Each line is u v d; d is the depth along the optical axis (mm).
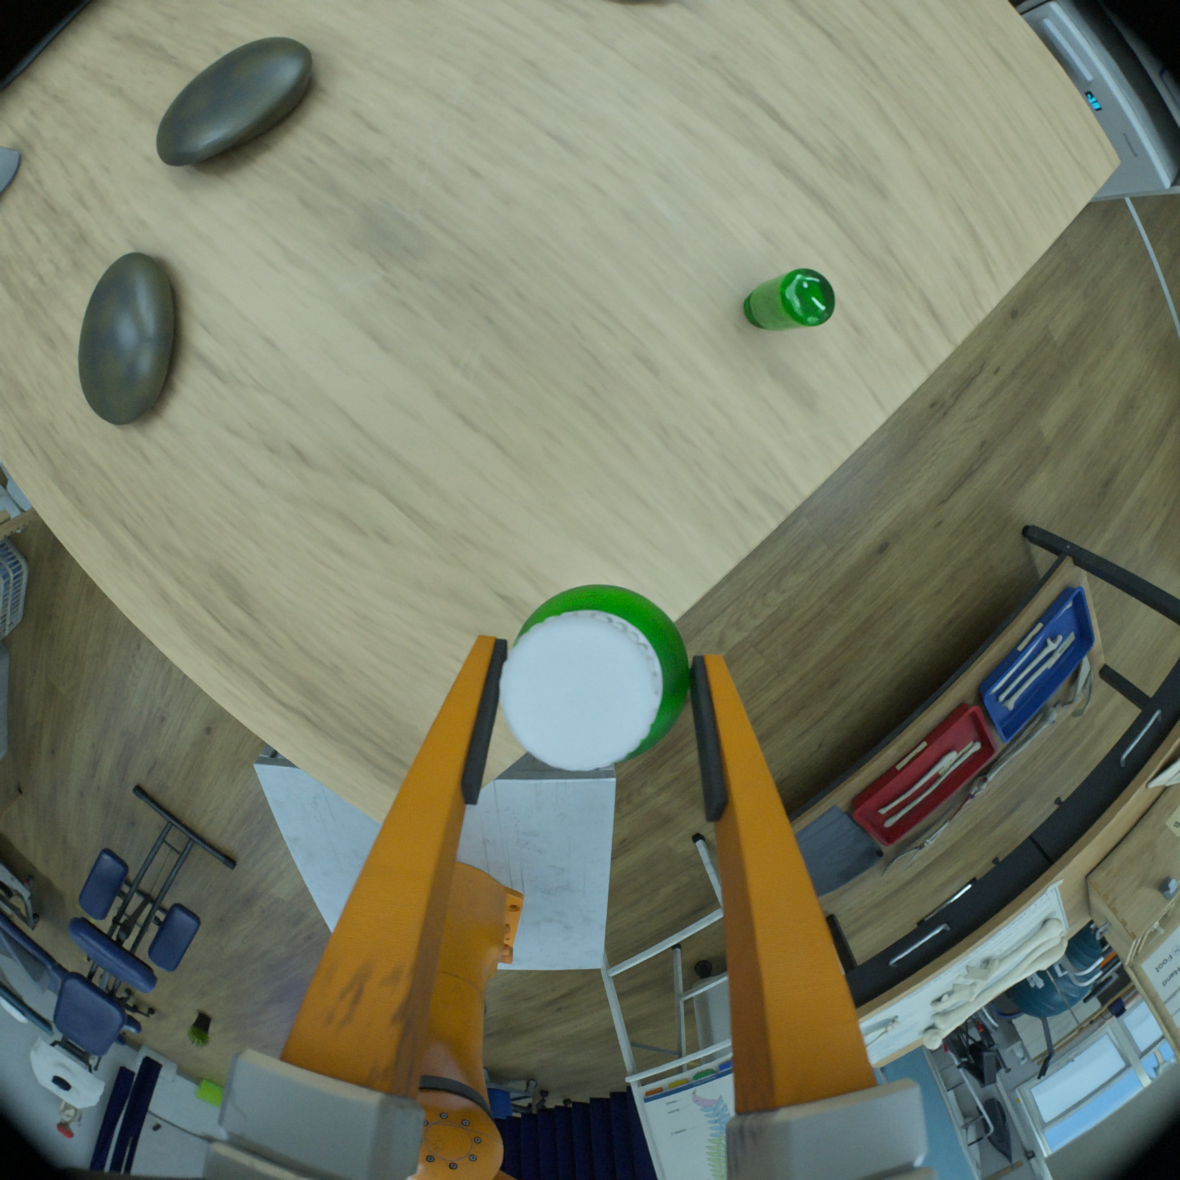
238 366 195
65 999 801
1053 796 1768
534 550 239
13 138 91
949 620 1326
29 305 154
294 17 119
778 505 238
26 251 138
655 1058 2386
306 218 172
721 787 74
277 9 114
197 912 1689
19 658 1169
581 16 140
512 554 239
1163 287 897
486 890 547
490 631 253
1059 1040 2150
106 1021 874
